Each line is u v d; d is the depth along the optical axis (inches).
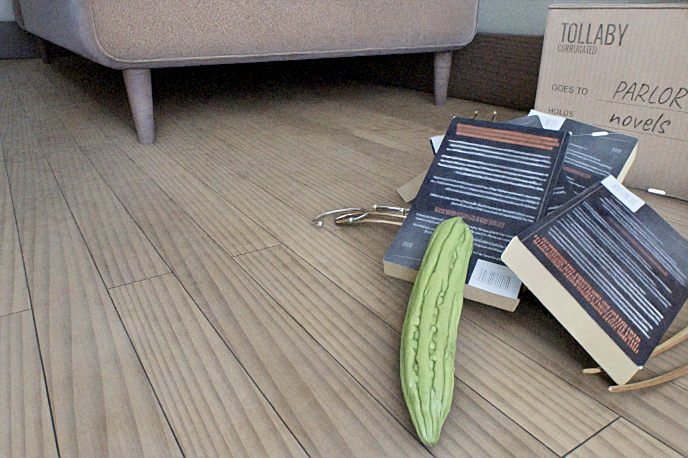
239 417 12.20
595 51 27.72
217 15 34.70
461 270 14.73
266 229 22.57
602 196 17.04
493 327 15.64
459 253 15.08
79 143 36.95
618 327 13.12
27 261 19.72
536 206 16.82
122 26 31.87
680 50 24.47
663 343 14.61
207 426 11.94
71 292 17.57
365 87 63.04
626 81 26.78
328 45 40.30
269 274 18.75
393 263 16.64
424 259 15.23
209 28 34.70
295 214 24.21
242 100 54.18
